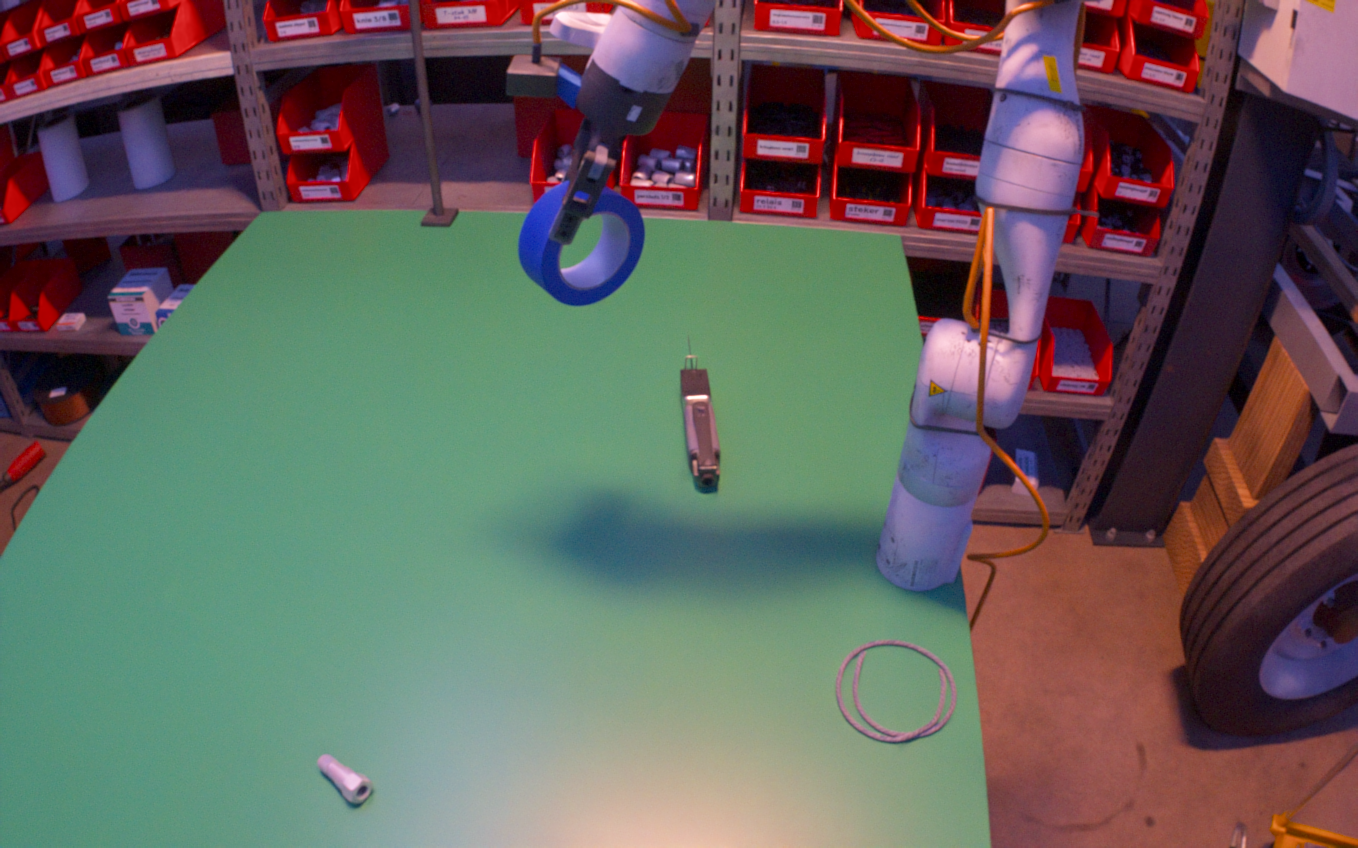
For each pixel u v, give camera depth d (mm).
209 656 900
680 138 1853
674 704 884
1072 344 1989
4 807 688
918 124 1569
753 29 1479
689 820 784
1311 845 1383
